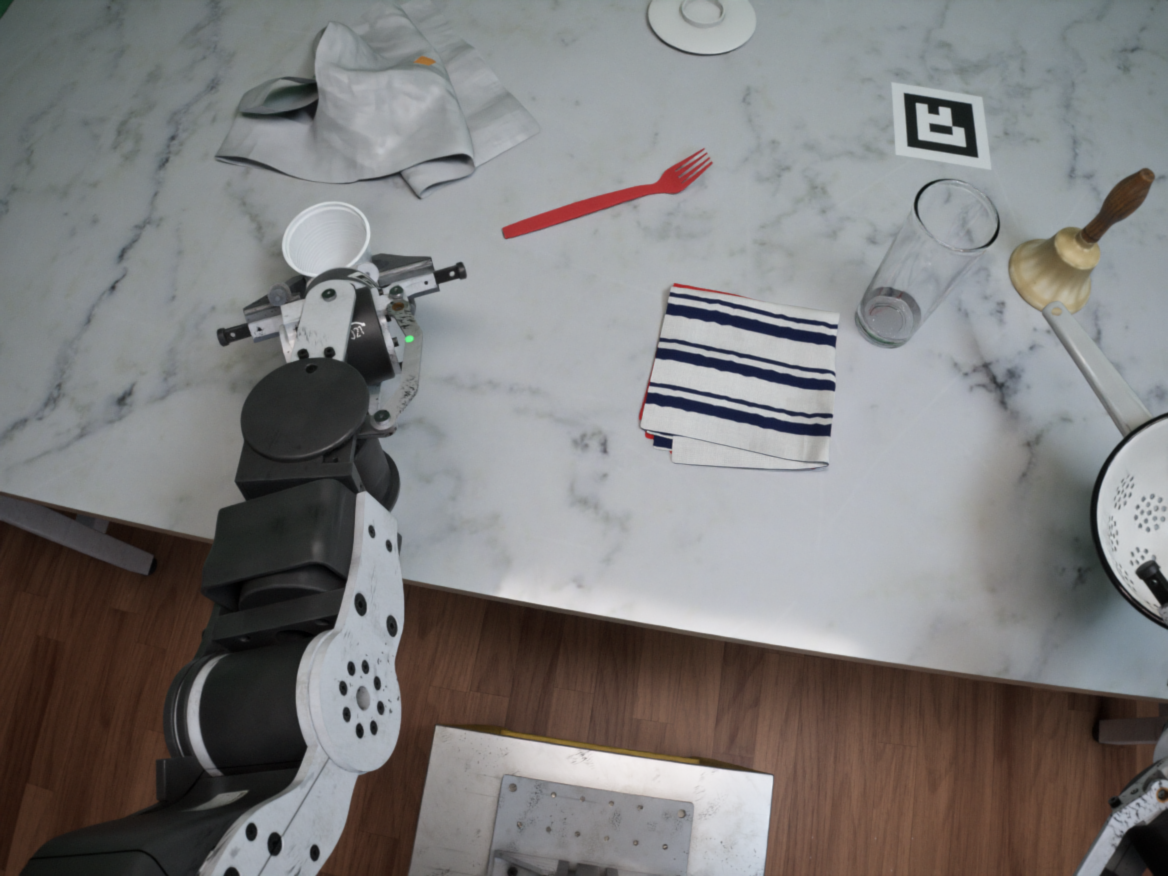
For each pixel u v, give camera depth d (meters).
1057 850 1.178
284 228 0.722
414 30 0.788
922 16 0.820
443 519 0.621
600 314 0.685
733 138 0.755
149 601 1.342
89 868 0.207
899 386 0.659
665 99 0.773
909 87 0.780
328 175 0.739
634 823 0.781
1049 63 0.798
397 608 0.359
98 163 0.758
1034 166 0.744
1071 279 0.655
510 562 0.609
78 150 0.766
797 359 0.658
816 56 0.795
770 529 0.616
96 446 0.646
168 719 0.308
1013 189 0.734
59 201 0.742
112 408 0.658
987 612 0.590
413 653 1.311
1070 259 0.642
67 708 1.273
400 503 0.626
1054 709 1.261
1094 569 0.600
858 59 0.794
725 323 0.669
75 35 0.832
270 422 0.369
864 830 1.201
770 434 0.635
